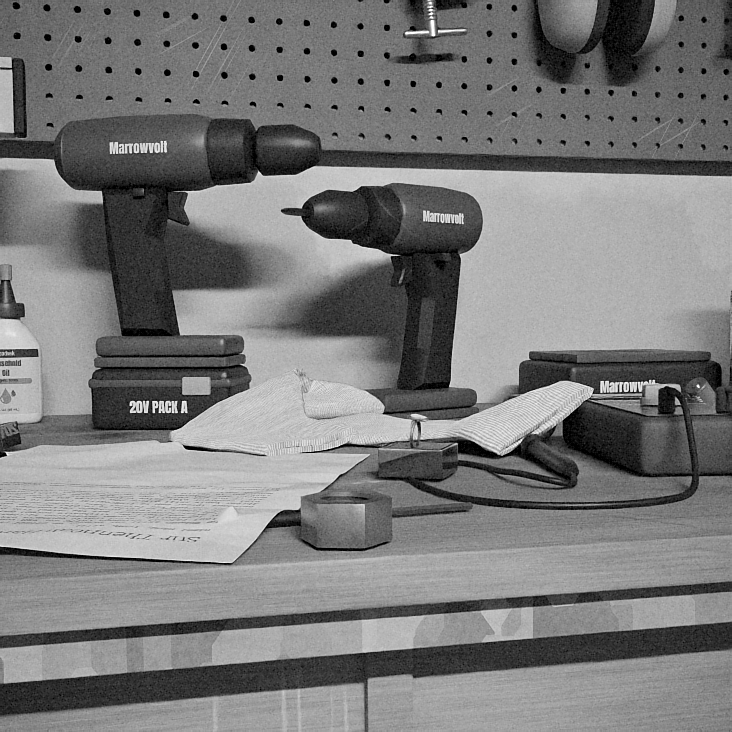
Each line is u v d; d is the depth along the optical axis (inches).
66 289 36.61
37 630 13.30
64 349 36.69
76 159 31.18
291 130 30.80
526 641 16.77
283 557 14.28
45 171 36.28
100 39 35.53
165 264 32.17
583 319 41.20
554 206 40.71
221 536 15.11
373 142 37.88
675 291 42.07
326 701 16.04
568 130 39.61
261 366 38.32
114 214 31.48
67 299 36.63
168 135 30.70
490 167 40.03
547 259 40.74
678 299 42.12
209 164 30.84
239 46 36.62
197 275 37.64
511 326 40.51
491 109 38.86
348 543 14.54
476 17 38.57
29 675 13.71
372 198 32.34
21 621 13.24
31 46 35.03
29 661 13.70
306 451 25.22
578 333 41.18
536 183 40.49
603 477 21.16
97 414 31.08
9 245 36.11
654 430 20.88
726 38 40.97
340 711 16.10
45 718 15.08
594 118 39.83
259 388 29.44
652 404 23.18
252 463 22.96
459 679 16.53
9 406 33.00
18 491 19.43
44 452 24.72
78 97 36.42
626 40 37.73
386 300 39.31
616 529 15.97
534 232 40.56
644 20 36.92
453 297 34.57
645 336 41.85
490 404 39.35
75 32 35.33
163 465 22.86
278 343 38.43
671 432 20.89
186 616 13.72
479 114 38.76
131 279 31.52
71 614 13.38
